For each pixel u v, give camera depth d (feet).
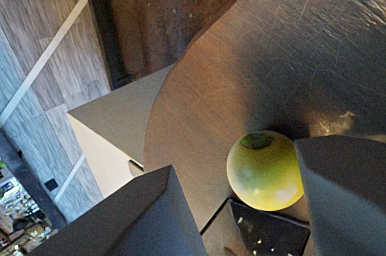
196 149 0.677
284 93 0.406
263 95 0.436
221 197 0.718
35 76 4.857
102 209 0.174
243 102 0.476
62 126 5.822
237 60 0.436
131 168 1.759
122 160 1.902
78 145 6.434
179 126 0.675
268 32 0.372
